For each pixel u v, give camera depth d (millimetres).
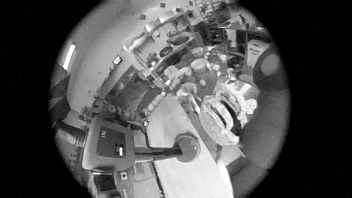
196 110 431
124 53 2136
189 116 534
